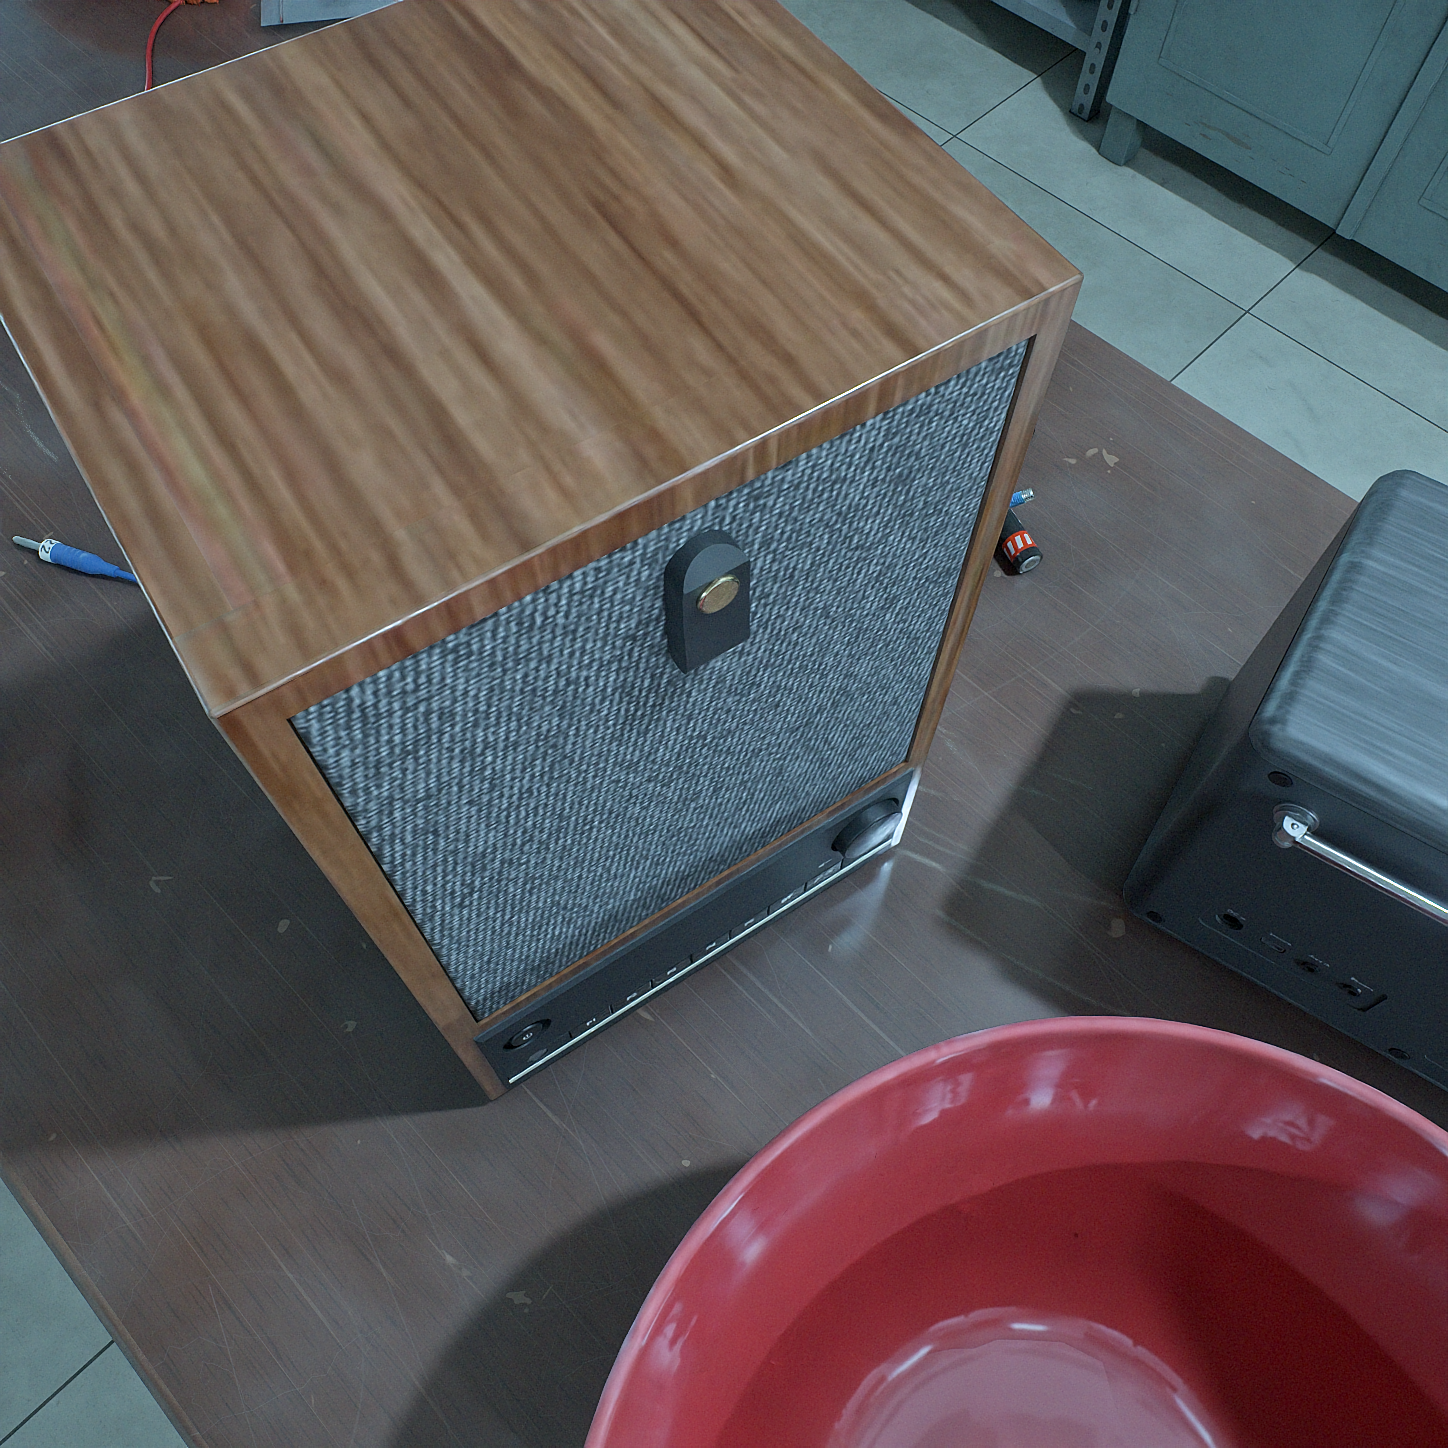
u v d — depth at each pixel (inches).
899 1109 14.02
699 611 10.29
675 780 13.42
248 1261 17.78
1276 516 24.40
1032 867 20.79
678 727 12.46
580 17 11.89
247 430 9.38
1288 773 15.04
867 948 20.09
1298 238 81.01
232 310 9.98
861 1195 15.15
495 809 11.55
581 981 16.40
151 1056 19.16
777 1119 18.79
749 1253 13.93
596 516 9.02
